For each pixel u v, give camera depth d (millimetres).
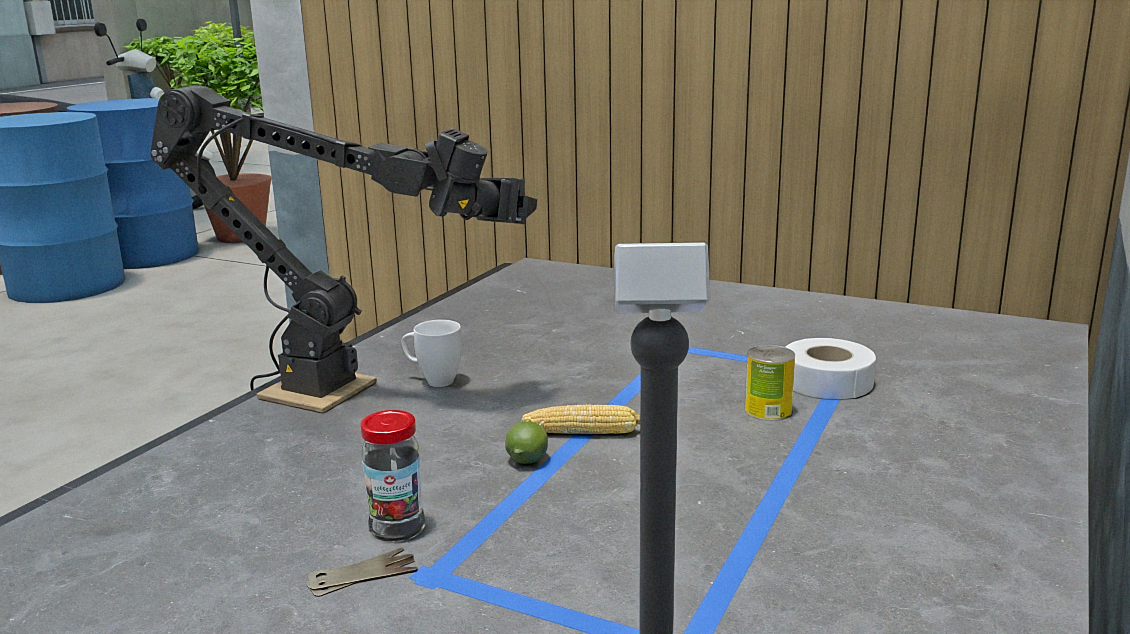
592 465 1437
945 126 2478
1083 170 2370
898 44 2474
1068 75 2323
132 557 1229
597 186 2967
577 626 1080
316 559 1216
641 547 493
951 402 1622
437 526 1285
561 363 1822
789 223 2736
